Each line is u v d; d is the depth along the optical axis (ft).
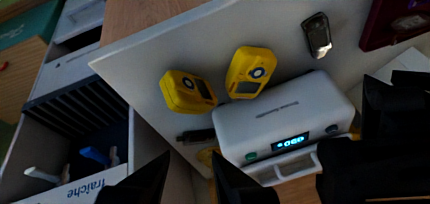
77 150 2.157
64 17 2.783
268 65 0.997
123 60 0.966
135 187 0.371
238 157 1.127
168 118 1.335
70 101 1.965
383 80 1.361
